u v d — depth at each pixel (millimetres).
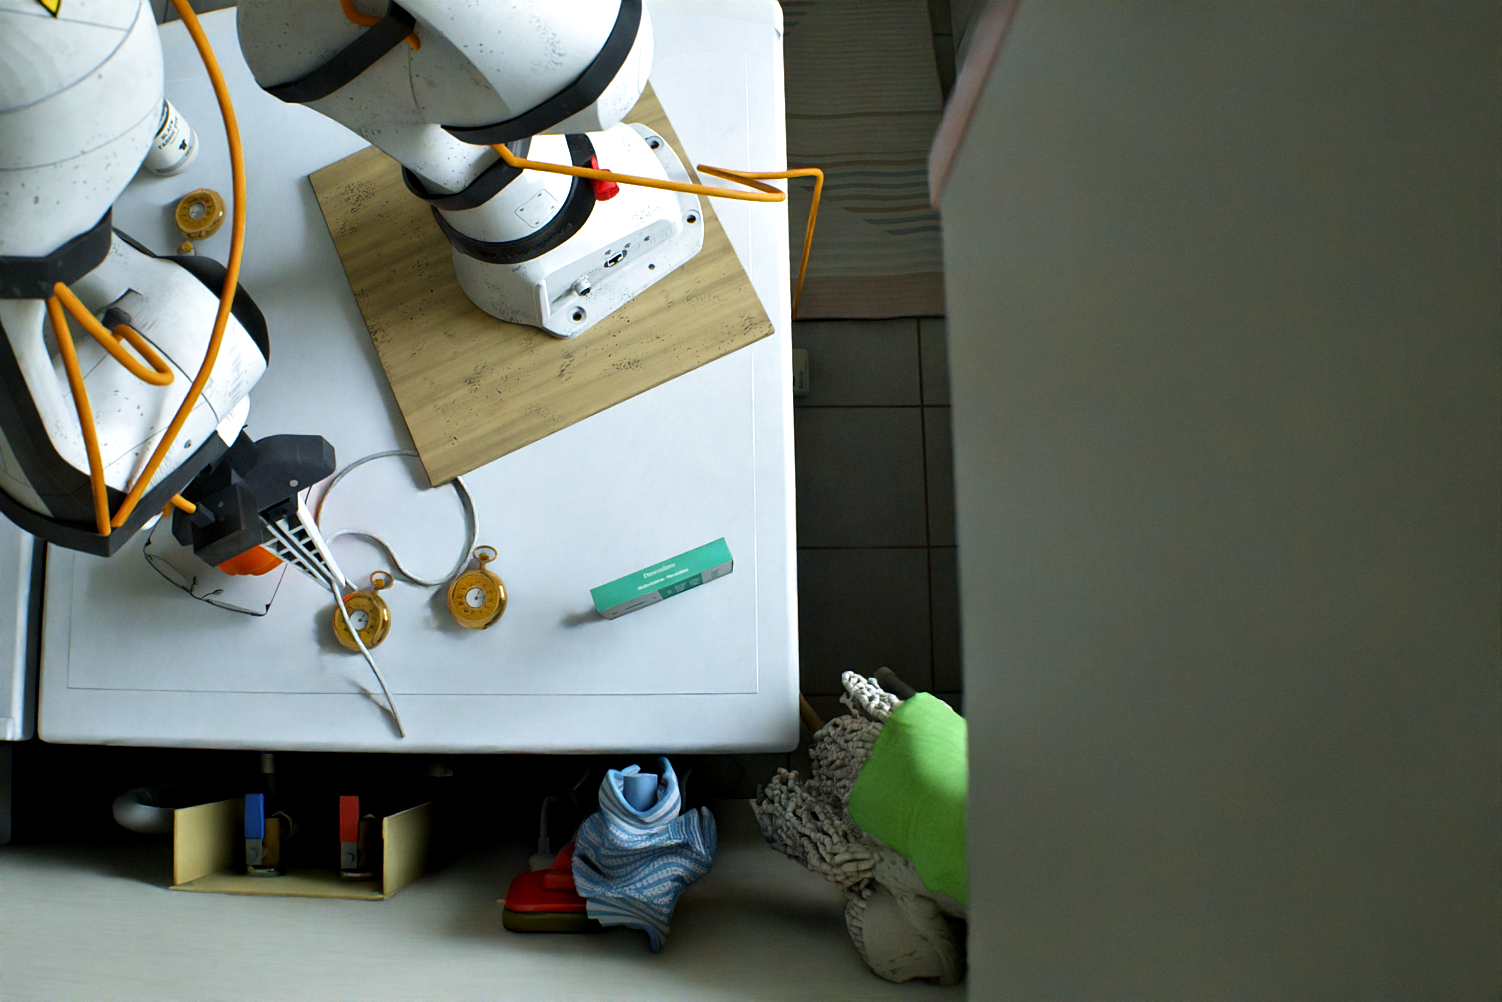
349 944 749
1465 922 70
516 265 853
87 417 487
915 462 1928
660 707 908
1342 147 86
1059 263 168
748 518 930
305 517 816
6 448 517
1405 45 76
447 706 908
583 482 935
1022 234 189
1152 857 131
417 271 956
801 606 1890
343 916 846
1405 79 76
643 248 933
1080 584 161
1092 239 152
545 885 838
